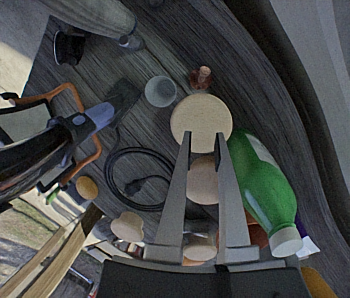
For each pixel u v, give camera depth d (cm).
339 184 27.7
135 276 7.4
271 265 8.1
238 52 23.8
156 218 45.2
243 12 22.7
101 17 15.6
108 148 37.0
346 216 33.8
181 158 13.8
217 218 42.3
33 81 31.6
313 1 9.8
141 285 7.0
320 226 39.8
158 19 23.8
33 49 106.1
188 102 24.6
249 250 8.3
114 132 35.0
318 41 11.0
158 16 23.5
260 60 19.2
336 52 10.6
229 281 6.9
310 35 11.3
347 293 56.0
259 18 19.2
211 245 41.0
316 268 51.8
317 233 42.2
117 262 8.0
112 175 40.1
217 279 7.1
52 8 11.7
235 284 6.9
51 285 82.2
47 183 24.3
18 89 125.2
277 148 31.6
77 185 40.2
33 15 95.5
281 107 22.8
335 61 10.9
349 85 11.4
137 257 126.7
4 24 101.4
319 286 46.9
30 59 110.2
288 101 20.9
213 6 16.7
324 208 28.7
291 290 6.5
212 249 40.5
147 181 39.6
